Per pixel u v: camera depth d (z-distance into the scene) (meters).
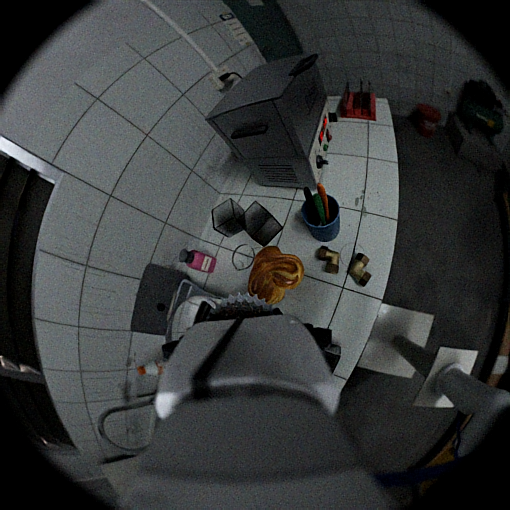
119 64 0.156
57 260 0.219
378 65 0.681
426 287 0.755
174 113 0.377
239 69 0.474
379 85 0.904
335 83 1.169
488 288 0.401
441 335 0.584
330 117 0.403
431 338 0.625
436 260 0.751
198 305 0.281
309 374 0.061
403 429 0.419
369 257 0.337
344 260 0.365
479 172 0.515
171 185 0.467
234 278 0.495
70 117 0.141
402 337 0.697
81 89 0.120
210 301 0.275
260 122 0.271
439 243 0.758
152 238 0.462
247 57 0.466
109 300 0.366
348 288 0.343
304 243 0.425
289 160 0.361
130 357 0.433
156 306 0.498
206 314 0.266
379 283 0.310
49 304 0.195
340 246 0.379
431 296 0.716
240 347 0.090
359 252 0.352
